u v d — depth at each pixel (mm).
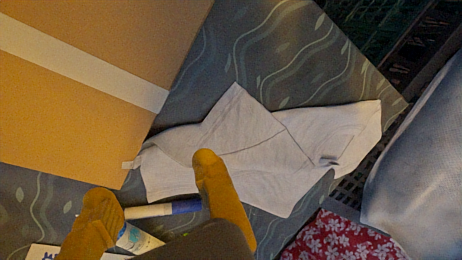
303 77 354
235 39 302
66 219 347
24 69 235
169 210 369
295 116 366
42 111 255
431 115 497
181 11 251
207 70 310
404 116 547
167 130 317
